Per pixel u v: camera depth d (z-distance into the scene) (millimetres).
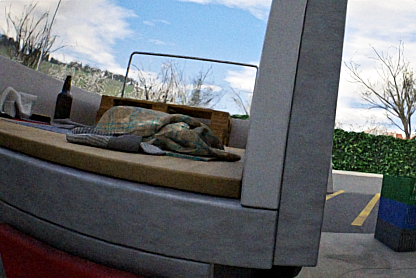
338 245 1939
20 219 153
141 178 218
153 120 403
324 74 239
